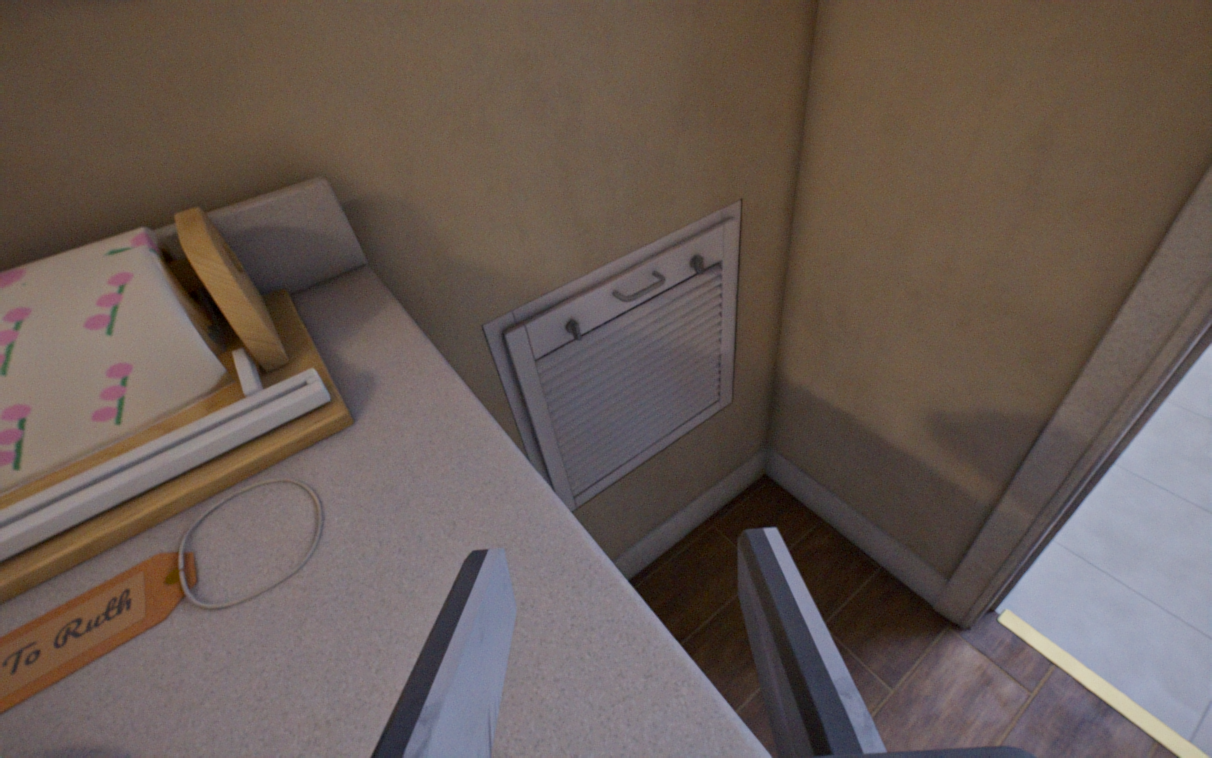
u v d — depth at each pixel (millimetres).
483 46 495
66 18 341
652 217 724
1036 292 666
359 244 515
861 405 998
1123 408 639
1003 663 995
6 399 298
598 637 225
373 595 250
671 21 598
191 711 221
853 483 1122
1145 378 607
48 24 338
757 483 1343
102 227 400
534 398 741
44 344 304
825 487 1205
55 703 230
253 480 312
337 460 316
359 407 349
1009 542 860
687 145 699
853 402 1011
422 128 498
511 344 671
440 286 587
